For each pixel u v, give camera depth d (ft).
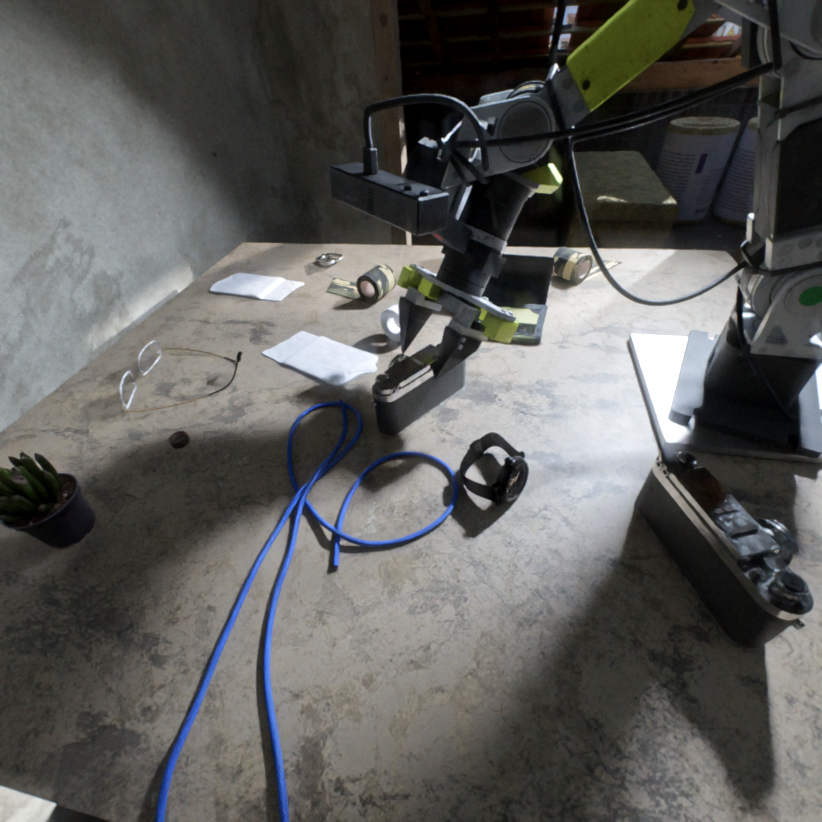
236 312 2.308
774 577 0.851
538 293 2.073
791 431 1.350
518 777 0.820
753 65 0.999
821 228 1.117
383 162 3.948
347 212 4.332
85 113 2.206
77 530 1.253
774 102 1.044
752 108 10.590
